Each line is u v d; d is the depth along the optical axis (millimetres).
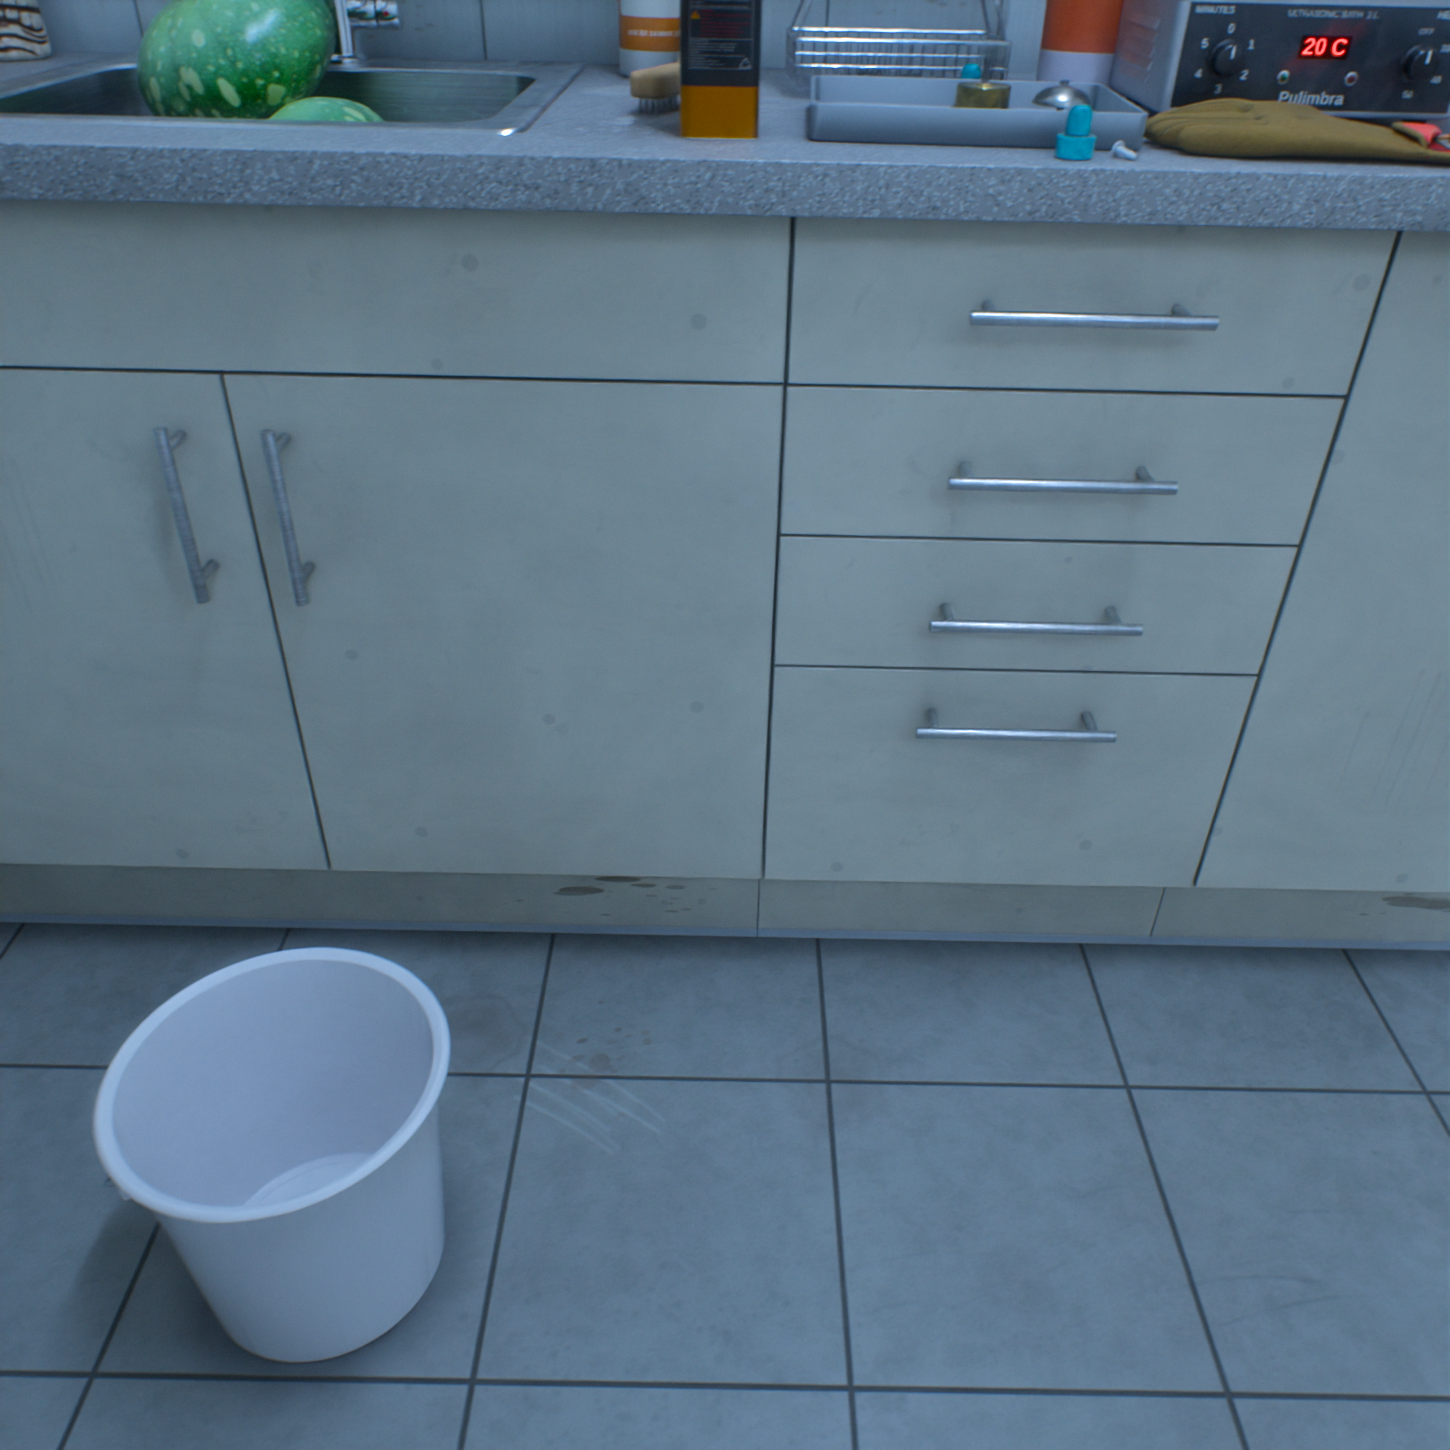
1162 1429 1025
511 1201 1192
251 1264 947
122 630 1189
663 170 913
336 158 910
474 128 983
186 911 1490
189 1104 1088
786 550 1135
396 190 922
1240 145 945
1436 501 1103
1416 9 1038
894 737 1255
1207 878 1361
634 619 1178
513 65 1367
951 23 1394
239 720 1249
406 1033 1112
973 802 1303
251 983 1098
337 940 1485
